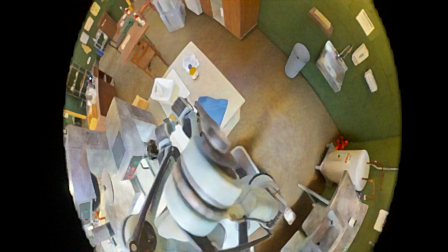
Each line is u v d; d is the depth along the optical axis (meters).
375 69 0.512
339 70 1.032
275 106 1.853
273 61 1.943
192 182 0.119
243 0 1.250
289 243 1.002
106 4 1.463
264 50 1.976
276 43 1.946
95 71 1.318
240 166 1.547
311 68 1.604
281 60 1.938
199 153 0.127
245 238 0.405
